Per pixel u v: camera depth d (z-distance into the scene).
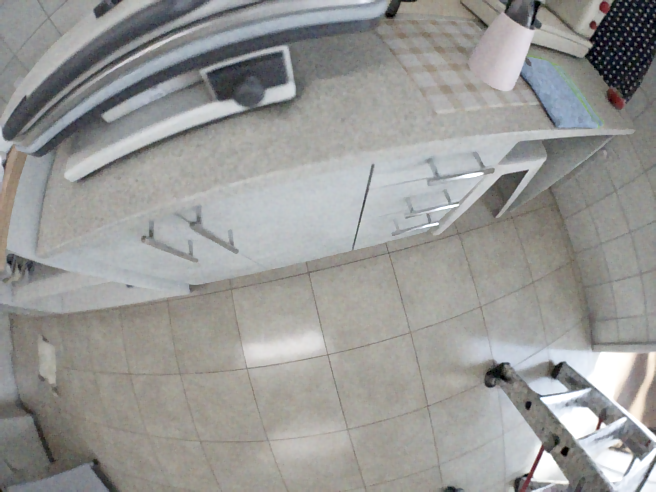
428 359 0.882
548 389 0.784
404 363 0.882
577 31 0.315
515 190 0.814
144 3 0.132
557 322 0.885
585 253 0.904
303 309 0.956
